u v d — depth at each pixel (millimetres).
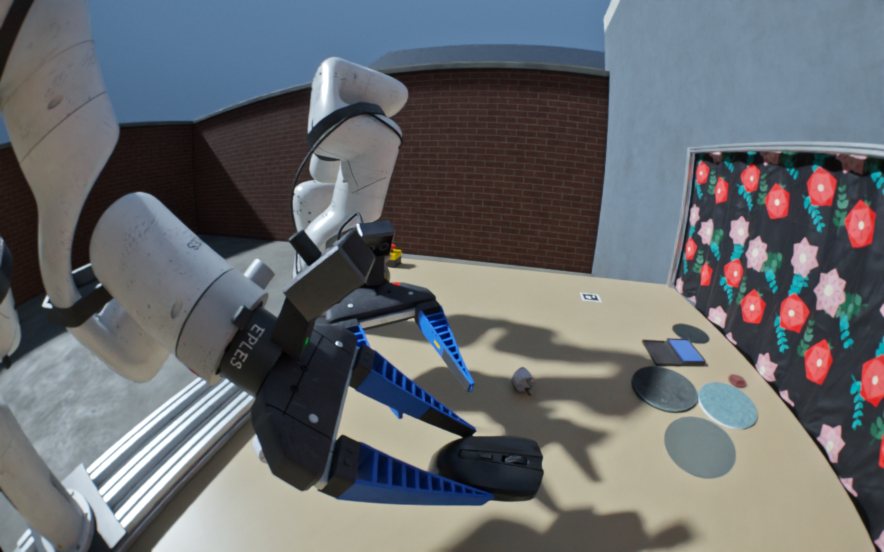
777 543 143
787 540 136
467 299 922
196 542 170
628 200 2248
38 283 1410
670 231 1446
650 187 1765
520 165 3321
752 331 589
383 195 467
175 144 3916
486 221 3604
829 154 302
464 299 921
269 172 4079
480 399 513
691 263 960
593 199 3248
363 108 385
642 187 1921
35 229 1301
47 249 64
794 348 417
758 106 630
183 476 241
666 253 1484
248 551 192
